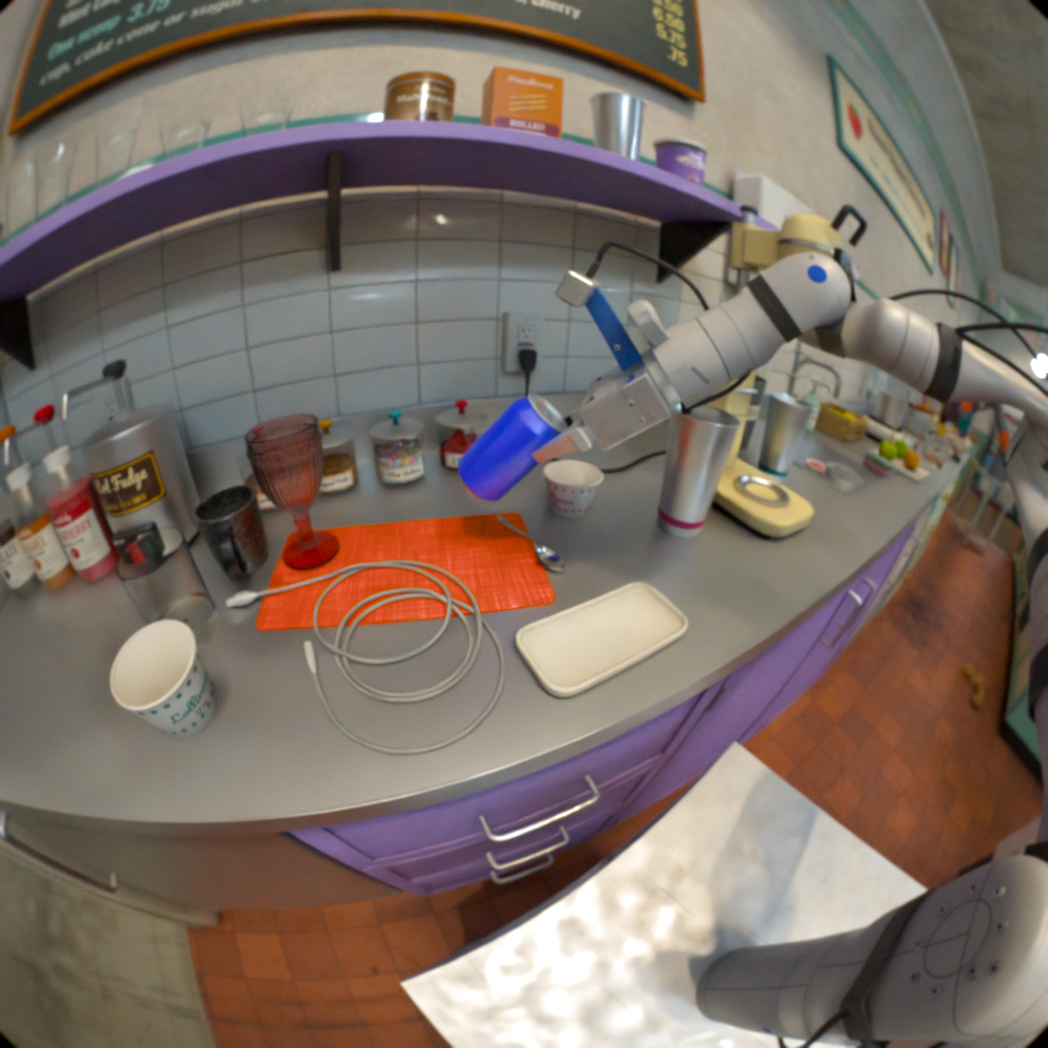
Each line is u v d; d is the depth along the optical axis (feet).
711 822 1.019
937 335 0.574
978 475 11.683
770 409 2.195
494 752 0.899
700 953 0.600
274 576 1.389
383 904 2.134
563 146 1.130
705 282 2.677
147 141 0.694
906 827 2.004
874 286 3.670
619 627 1.267
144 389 1.517
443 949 1.839
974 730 2.600
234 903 1.332
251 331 1.707
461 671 1.099
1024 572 4.407
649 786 2.079
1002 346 8.048
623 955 0.642
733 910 0.710
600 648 1.191
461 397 2.475
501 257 2.072
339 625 1.200
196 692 0.768
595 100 1.268
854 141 2.098
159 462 1.238
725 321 0.934
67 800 0.383
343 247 1.689
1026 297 5.198
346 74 1.028
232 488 1.412
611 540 1.711
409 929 1.965
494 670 1.126
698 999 0.441
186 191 0.790
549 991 0.548
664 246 2.271
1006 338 7.601
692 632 1.260
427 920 2.067
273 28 0.573
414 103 0.967
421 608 1.317
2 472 0.900
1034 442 0.417
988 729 2.469
